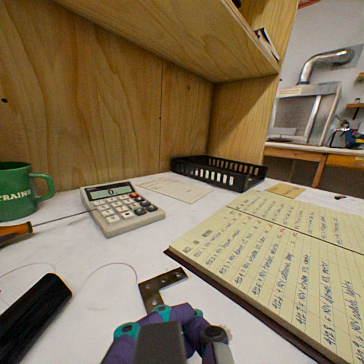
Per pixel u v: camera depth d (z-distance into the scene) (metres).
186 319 0.120
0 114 0.337
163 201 0.433
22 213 0.313
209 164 0.866
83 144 0.456
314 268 0.232
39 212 0.339
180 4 0.323
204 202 0.446
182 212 0.383
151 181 0.579
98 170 0.506
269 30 0.631
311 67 1.808
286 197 0.495
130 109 0.530
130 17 0.372
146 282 0.199
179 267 0.225
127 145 0.556
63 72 0.388
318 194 0.582
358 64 1.690
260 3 0.636
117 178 0.560
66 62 0.388
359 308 0.184
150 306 0.173
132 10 0.350
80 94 0.422
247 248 0.261
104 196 0.374
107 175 0.531
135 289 0.194
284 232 0.312
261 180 0.660
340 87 1.389
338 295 0.196
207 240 0.273
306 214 0.394
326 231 0.328
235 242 0.273
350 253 0.270
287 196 0.531
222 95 0.796
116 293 0.188
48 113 0.387
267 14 0.627
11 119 0.348
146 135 0.601
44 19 0.349
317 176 1.518
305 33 1.897
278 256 0.248
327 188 2.010
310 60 1.790
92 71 0.429
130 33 0.433
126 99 0.512
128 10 0.351
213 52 0.498
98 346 0.144
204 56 0.528
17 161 0.370
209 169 0.588
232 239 0.280
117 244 0.265
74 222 0.313
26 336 0.134
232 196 0.503
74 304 0.174
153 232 0.302
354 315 0.176
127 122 0.534
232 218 0.349
